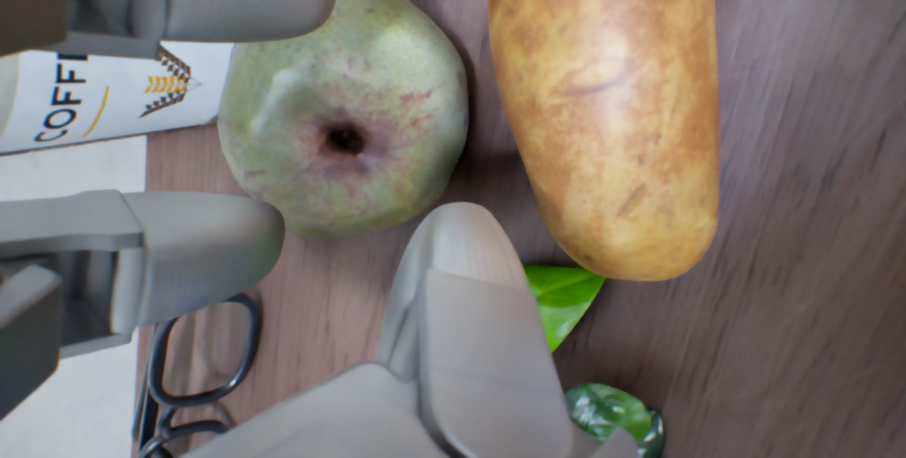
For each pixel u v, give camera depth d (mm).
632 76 122
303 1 103
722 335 171
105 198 112
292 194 159
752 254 164
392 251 228
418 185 165
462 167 207
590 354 192
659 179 130
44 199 107
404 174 161
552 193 141
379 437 51
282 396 272
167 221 115
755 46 158
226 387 274
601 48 122
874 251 151
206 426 276
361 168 160
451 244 84
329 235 177
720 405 174
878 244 150
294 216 168
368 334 240
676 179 131
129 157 342
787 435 166
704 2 126
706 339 174
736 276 167
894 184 147
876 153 148
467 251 83
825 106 152
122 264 110
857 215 151
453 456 54
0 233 98
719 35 162
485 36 196
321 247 247
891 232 149
